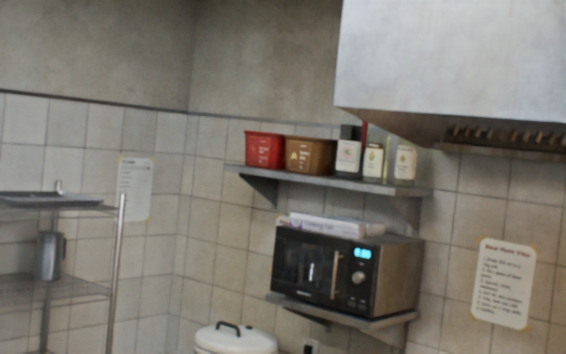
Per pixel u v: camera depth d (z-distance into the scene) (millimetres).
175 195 3746
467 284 2809
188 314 3711
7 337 3092
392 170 3021
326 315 2740
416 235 2939
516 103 1942
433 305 2893
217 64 3643
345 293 2714
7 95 2973
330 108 3224
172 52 3635
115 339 3544
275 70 3418
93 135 3317
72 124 3226
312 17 3296
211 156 3643
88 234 3355
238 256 3518
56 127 3165
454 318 2838
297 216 2894
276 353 3052
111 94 3377
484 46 2000
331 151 3019
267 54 3449
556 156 2540
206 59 3690
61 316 3289
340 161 2950
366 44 2229
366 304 2650
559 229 2605
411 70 2134
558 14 1882
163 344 3793
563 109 1868
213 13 3669
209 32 3682
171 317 3785
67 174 3233
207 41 3689
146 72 3522
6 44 2953
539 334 2638
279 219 3370
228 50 3601
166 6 3573
